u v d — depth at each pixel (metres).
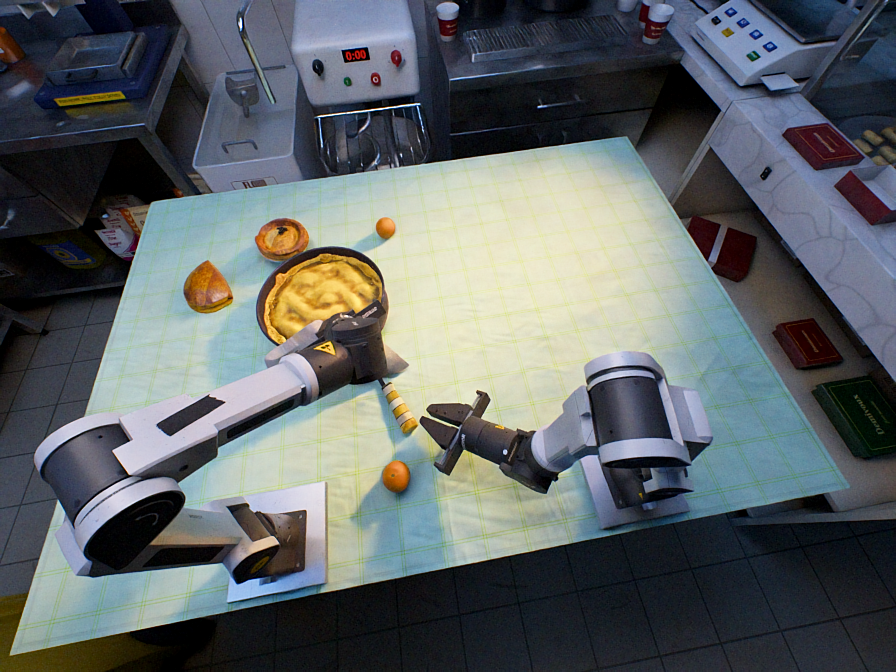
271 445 0.719
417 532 0.641
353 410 0.747
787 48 1.028
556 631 1.216
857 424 1.018
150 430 0.297
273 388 0.369
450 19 1.218
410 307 0.860
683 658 1.175
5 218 1.339
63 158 1.405
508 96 1.276
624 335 0.810
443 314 0.849
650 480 0.520
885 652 1.169
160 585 0.615
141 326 0.857
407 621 1.240
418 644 1.211
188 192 1.391
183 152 1.886
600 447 0.327
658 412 0.315
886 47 1.182
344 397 0.761
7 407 1.644
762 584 1.260
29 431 1.589
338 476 0.688
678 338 0.803
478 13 1.332
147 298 0.895
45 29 1.393
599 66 1.210
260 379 0.372
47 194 1.321
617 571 1.290
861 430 1.010
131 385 0.787
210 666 1.200
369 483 0.681
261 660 1.203
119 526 0.264
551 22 1.277
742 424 0.712
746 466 0.676
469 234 0.962
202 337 0.838
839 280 0.870
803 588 1.252
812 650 1.176
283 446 0.717
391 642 1.215
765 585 1.259
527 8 1.381
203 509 0.485
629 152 1.097
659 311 0.836
